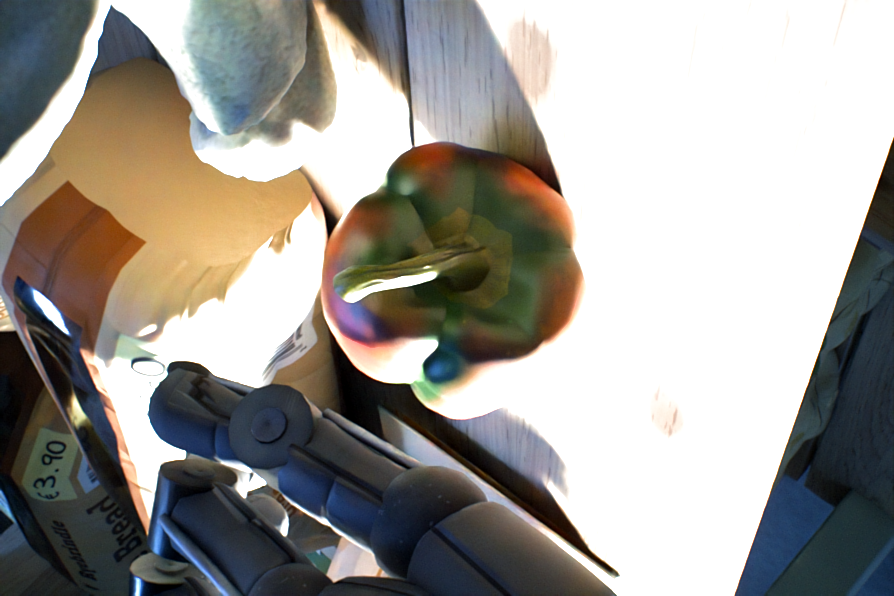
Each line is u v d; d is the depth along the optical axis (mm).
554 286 430
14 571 1235
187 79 417
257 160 481
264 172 488
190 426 246
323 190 581
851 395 1638
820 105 347
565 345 433
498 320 430
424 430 656
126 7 397
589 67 401
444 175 437
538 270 432
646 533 586
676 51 370
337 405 690
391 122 503
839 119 346
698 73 370
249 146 477
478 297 437
